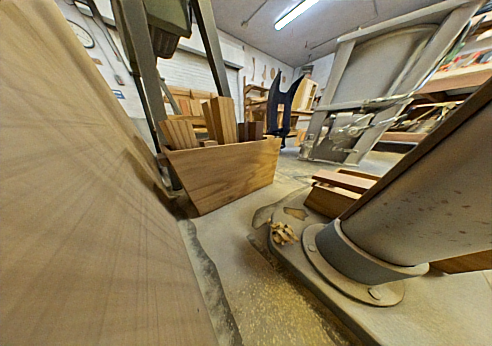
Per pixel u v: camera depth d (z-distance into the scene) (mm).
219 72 388
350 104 625
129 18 241
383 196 120
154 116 346
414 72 485
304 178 621
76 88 186
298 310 178
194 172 267
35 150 67
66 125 108
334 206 271
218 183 336
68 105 132
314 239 228
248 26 2293
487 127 67
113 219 96
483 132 68
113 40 1677
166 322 87
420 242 101
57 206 61
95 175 106
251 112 2138
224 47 2340
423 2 1907
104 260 69
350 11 2033
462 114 77
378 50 514
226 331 161
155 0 277
